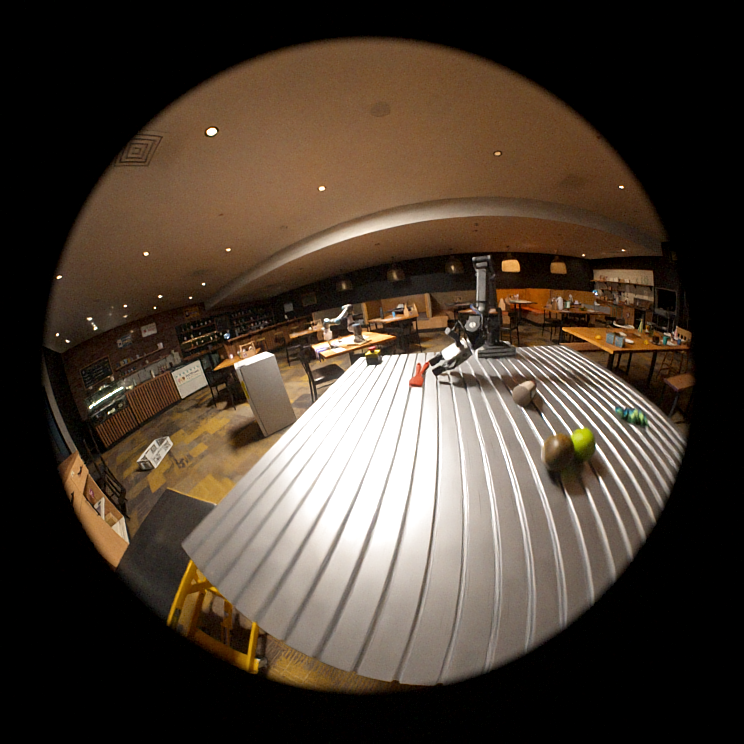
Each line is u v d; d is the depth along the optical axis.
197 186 0.879
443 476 0.312
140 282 1.767
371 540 0.218
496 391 0.540
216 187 1.069
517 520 0.175
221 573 0.127
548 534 0.125
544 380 0.503
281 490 0.329
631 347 0.586
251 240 2.853
